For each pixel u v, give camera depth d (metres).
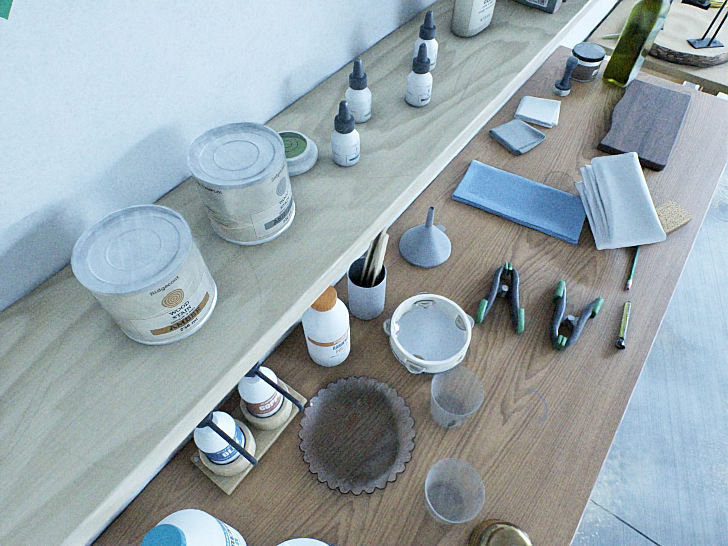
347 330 0.798
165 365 0.368
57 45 0.335
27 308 0.398
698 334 1.922
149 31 0.386
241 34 0.464
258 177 0.383
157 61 0.404
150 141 0.438
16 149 0.347
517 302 0.921
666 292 0.964
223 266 0.426
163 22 0.392
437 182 1.153
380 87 0.596
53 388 0.356
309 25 0.536
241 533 0.702
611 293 0.962
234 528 0.705
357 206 0.472
